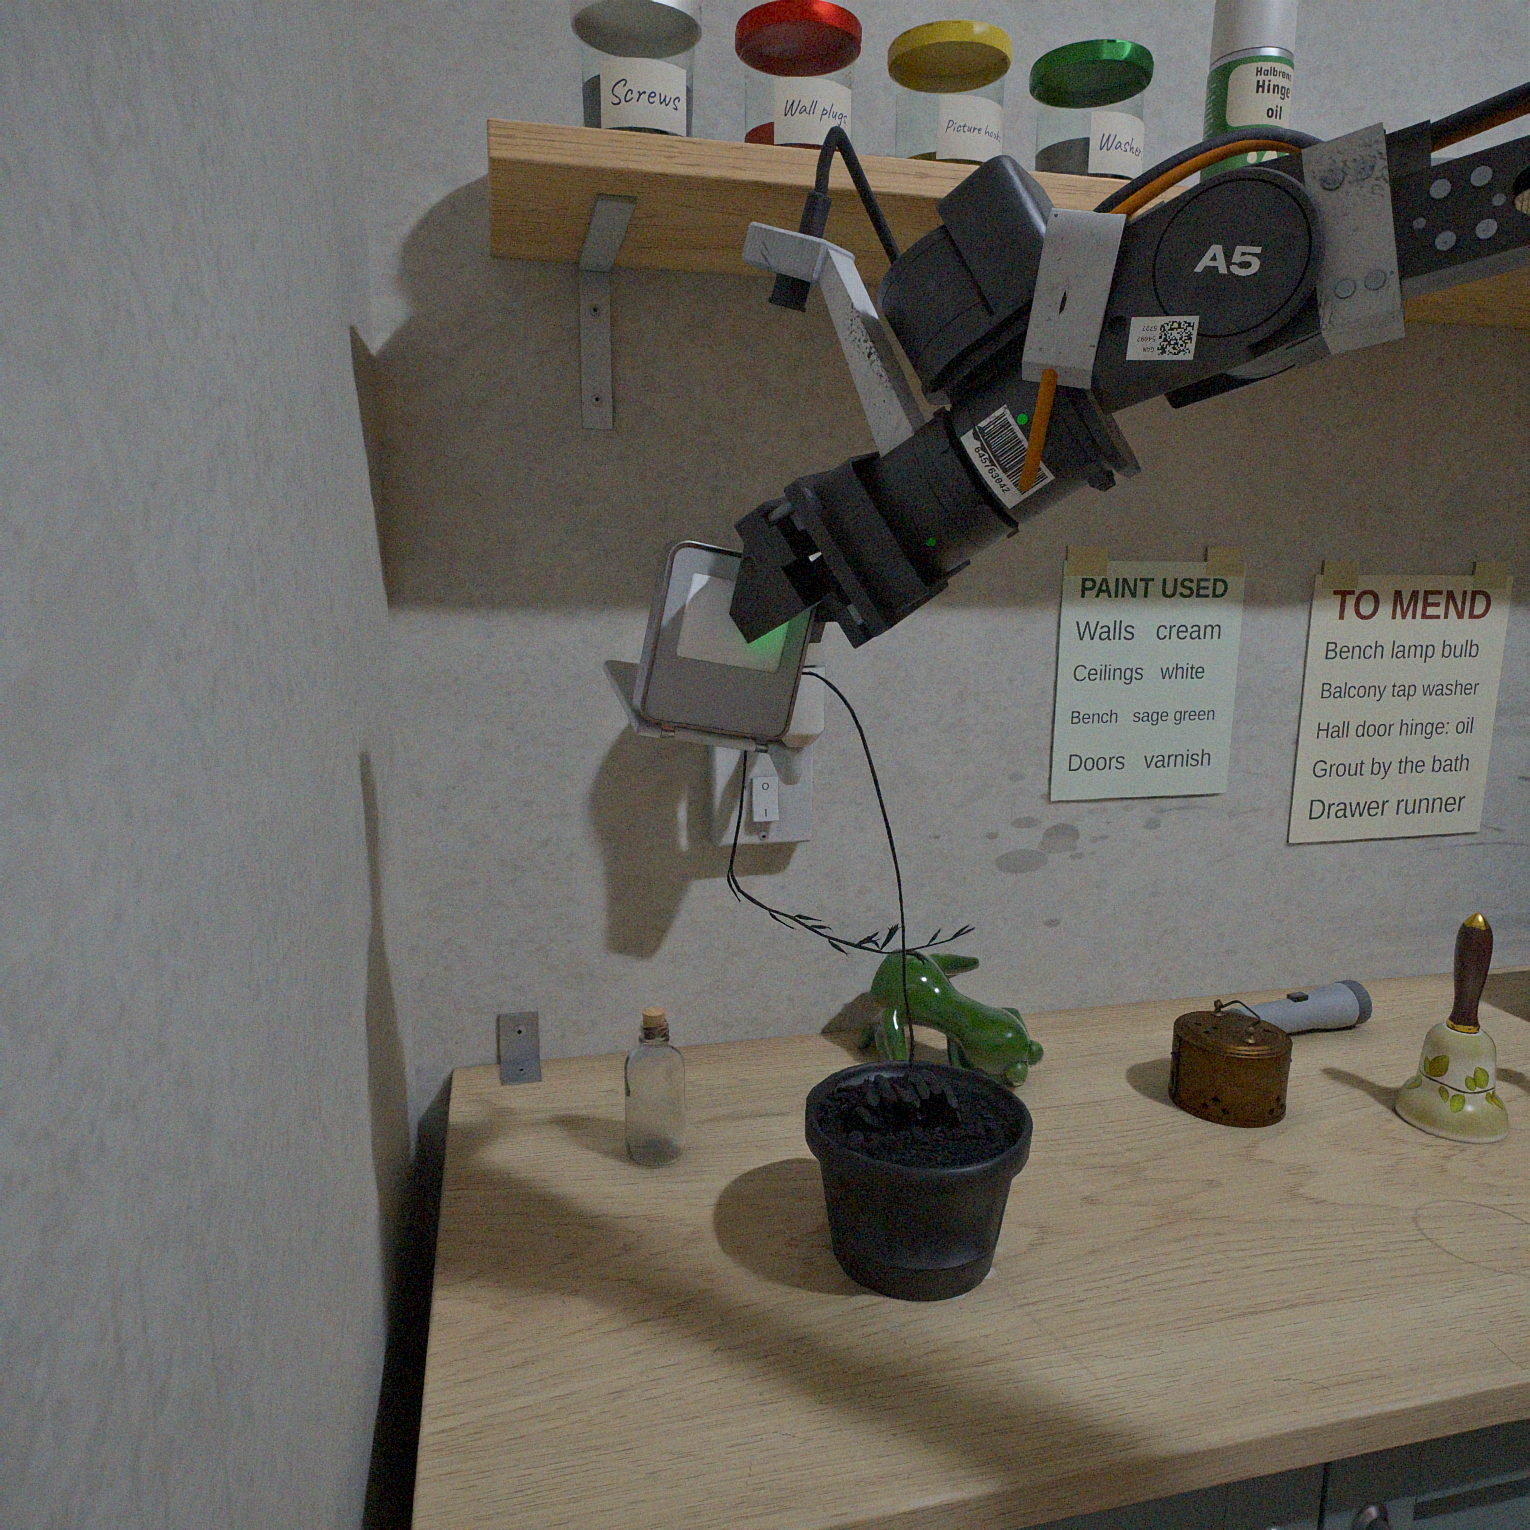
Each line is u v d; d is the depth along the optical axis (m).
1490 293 0.826
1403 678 0.992
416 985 0.837
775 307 0.806
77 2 0.220
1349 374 0.926
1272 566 0.943
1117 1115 0.787
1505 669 1.022
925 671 0.886
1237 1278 0.610
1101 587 0.905
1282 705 0.972
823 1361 0.544
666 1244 0.636
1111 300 0.380
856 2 0.780
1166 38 0.837
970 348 0.426
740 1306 0.583
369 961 0.609
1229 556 0.927
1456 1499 0.581
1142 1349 0.554
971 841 0.925
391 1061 0.696
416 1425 0.764
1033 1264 0.620
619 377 0.789
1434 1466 0.561
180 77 0.294
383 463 0.763
